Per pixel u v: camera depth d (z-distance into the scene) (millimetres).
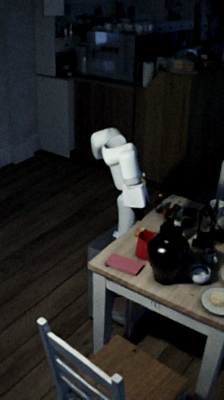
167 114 3805
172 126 3826
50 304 2694
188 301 1659
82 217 3621
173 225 1692
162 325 2539
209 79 3865
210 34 7645
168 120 3825
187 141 3822
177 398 1626
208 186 4142
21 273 2960
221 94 4249
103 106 4209
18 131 4442
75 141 4638
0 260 3084
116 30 3845
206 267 1764
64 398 1628
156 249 1653
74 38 4376
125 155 1667
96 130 4393
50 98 4489
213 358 1667
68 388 1623
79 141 4602
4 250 3192
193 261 1887
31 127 4687
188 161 4013
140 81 3887
